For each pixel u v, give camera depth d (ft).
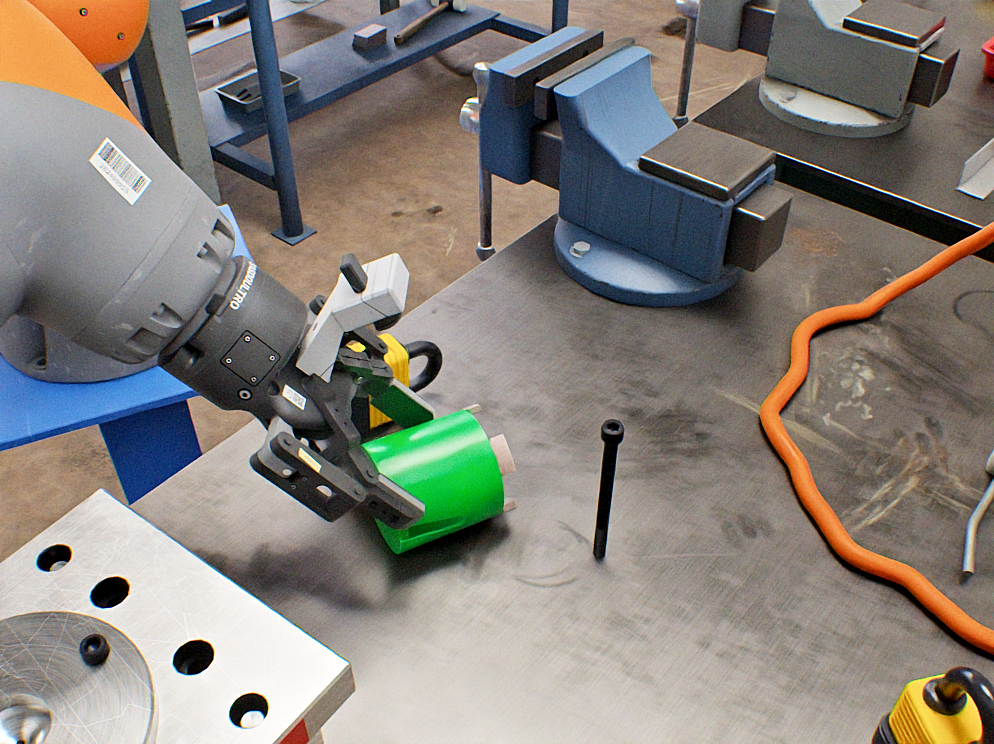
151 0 5.983
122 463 3.729
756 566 1.988
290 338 1.687
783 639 1.859
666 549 2.021
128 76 8.884
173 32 6.204
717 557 2.006
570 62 2.729
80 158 1.429
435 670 1.810
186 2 11.665
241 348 1.643
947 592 1.937
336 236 7.862
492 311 2.617
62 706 1.117
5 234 1.364
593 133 2.555
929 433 2.274
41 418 3.076
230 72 10.172
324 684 1.172
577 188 2.712
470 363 2.459
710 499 2.123
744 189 2.476
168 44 6.214
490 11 10.012
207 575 1.291
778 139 3.337
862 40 3.233
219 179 8.535
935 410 2.332
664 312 2.615
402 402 2.017
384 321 1.704
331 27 11.055
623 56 2.678
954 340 2.530
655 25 11.109
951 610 1.857
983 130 3.402
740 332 2.553
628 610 1.909
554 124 2.801
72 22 2.470
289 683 1.172
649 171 2.526
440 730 1.720
